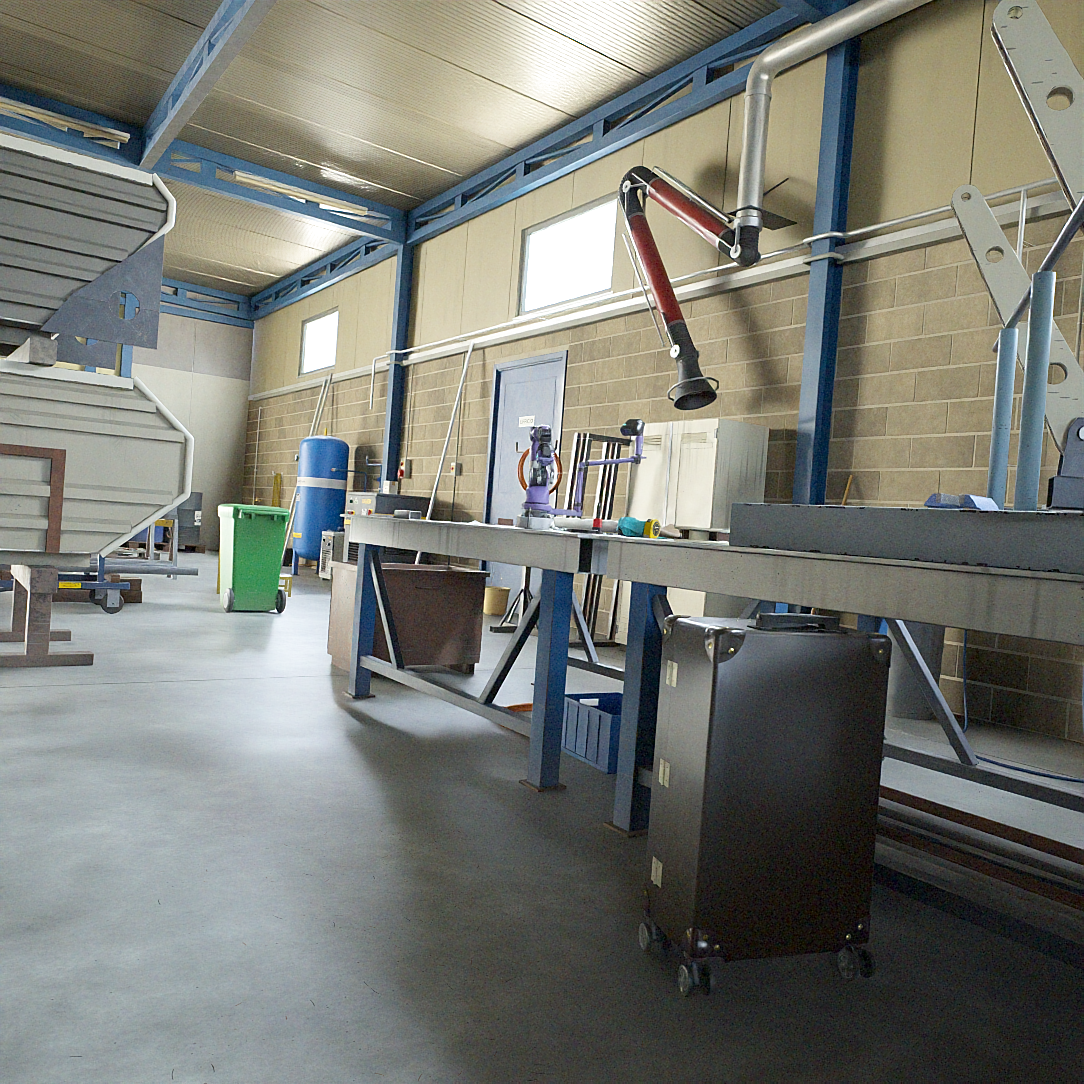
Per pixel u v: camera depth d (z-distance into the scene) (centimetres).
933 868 221.3
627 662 271.4
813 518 225.3
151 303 469.5
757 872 178.8
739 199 612.2
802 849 181.9
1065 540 175.6
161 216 474.5
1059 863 234.0
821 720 182.2
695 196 652.1
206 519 1625.6
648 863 195.7
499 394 940.7
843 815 184.7
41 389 440.7
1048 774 377.2
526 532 312.9
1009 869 230.9
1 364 430.5
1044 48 177.6
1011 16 182.8
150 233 471.8
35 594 450.8
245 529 735.0
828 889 184.2
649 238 696.6
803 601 219.1
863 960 188.1
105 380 456.4
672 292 676.1
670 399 658.9
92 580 716.7
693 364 648.8
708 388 636.9
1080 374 262.1
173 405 1583.4
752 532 241.5
